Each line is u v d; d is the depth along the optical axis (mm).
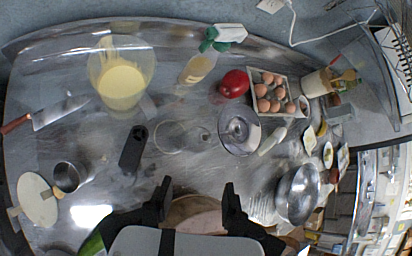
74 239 239
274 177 507
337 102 817
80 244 242
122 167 319
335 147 784
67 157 284
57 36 242
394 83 218
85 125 316
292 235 1711
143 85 340
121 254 68
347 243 995
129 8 299
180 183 382
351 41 354
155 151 373
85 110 320
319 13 333
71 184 260
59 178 226
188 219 229
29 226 178
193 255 74
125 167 321
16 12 107
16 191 186
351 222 1069
